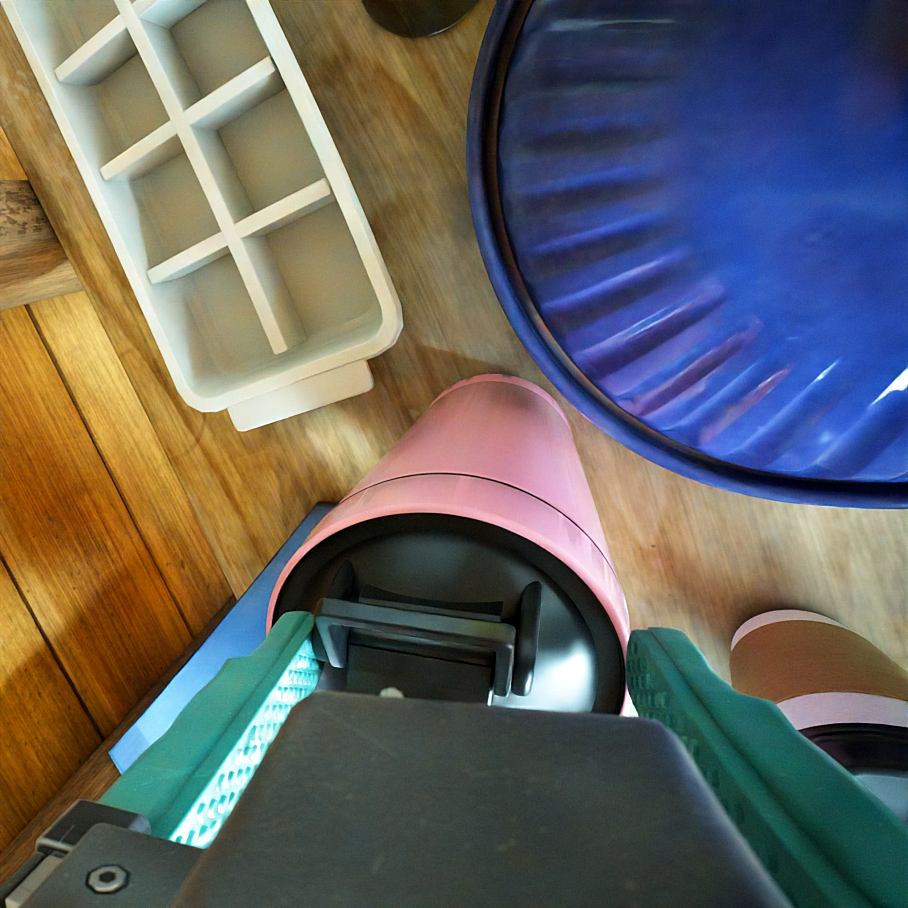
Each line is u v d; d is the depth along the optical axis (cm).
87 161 33.0
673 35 14.5
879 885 5.9
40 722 48.1
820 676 21.0
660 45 14.8
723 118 14.3
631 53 15.3
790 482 19.4
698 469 20.5
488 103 20.4
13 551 50.8
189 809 9.0
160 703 23.2
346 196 26.8
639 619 29.6
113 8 32.4
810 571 24.8
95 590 56.1
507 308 22.2
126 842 6.9
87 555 56.5
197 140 29.9
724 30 13.9
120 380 66.7
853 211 13.6
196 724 11.4
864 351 14.6
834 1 12.8
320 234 31.6
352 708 5.2
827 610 24.9
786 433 17.1
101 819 8.4
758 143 14.1
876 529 23.1
